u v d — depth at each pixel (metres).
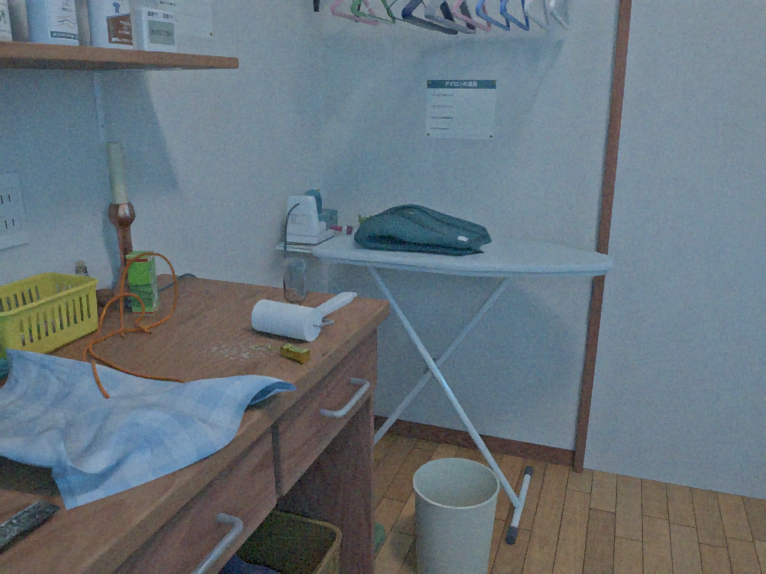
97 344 0.969
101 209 1.174
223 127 1.511
